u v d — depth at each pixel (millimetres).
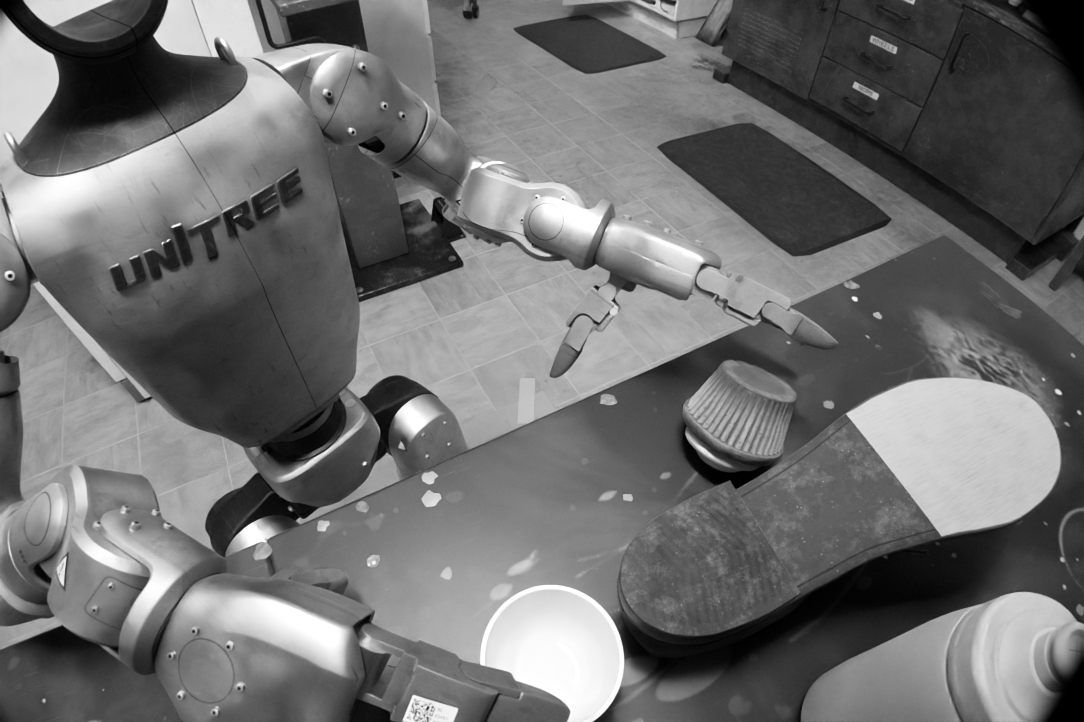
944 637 196
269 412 469
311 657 200
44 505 235
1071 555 351
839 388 457
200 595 213
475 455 424
